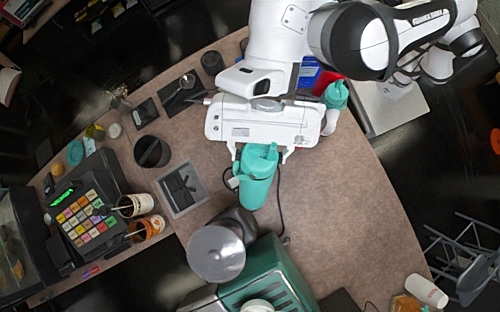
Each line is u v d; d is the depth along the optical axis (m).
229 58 0.942
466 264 1.502
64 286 0.842
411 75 0.768
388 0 1.953
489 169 1.779
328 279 0.852
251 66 0.307
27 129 1.856
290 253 0.865
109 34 1.890
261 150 0.419
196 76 0.931
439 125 1.826
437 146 1.807
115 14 1.802
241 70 0.298
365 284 0.847
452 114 1.836
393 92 0.935
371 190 0.886
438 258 1.649
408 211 1.754
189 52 1.900
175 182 0.900
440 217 1.743
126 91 1.872
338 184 0.889
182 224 0.878
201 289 0.586
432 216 1.746
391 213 0.875
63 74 1.909
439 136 1.816
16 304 0.633
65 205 0.696
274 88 0.307
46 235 0.818
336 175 0.893
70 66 1.858
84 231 0.731
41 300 0.812
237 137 0.382
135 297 1.694
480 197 1.753
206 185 0.892
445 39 0.398
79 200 0.700
